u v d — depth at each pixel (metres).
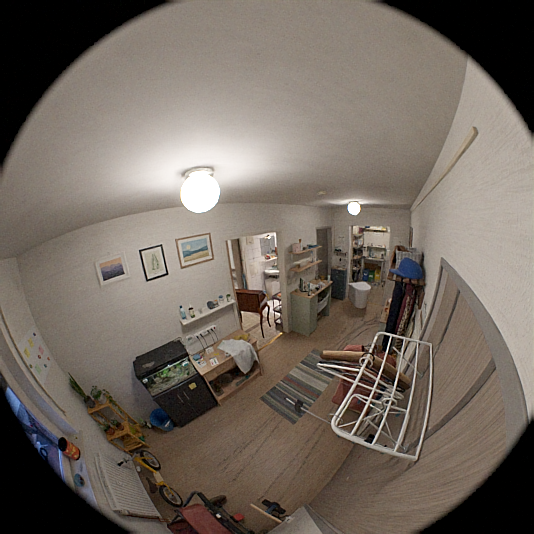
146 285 1.328
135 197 0.716
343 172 0.848
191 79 0.127
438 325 0.444
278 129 0.385
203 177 0.627
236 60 0.107
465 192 0.199
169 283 1.514
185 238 1.560
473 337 0.169
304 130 0.392
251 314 4.126
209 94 0.186
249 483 0.742
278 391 1.976
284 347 2.885
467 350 0.178
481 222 0.147
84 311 0.828
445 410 0.152
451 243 0.354
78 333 0.756
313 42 0.067
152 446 0.918
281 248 2.773
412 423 0.276
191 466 0.832
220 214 1.831
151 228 1.283
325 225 3.820
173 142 0.339
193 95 0.175
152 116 0.188
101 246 0.930
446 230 0.406
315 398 1.793
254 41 0.067
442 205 0.429
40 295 0.415
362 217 3.524
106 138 0.166
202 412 1.540
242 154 0.557
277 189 1.374
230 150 0.501
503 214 0.069
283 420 1.532
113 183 0.417
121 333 1.135
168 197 0.978
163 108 0.179
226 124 0.323
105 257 0.968
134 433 0.921
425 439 0.149
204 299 1.854
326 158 0.638
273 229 2.516
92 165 0.223
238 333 2.195
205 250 1.770
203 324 1.879
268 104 0.256
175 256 1.525
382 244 5.011
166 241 1.425
